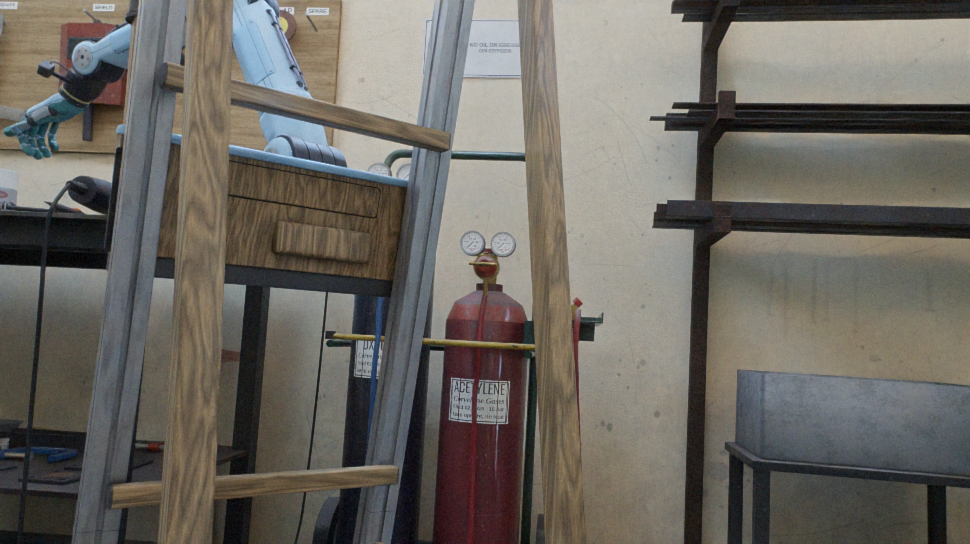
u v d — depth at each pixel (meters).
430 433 2.091
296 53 2.211
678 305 2.040
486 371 1.685
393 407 1.194
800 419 1.609
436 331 2.114
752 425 1.690
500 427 1.685
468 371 1.691
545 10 0.972
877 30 2.040
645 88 2.102
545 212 0.902
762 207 1.750
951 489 1.923
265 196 1.081
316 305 2.162
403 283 1.179
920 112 1.779
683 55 2.097
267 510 2.128
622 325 2.053
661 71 2.100
